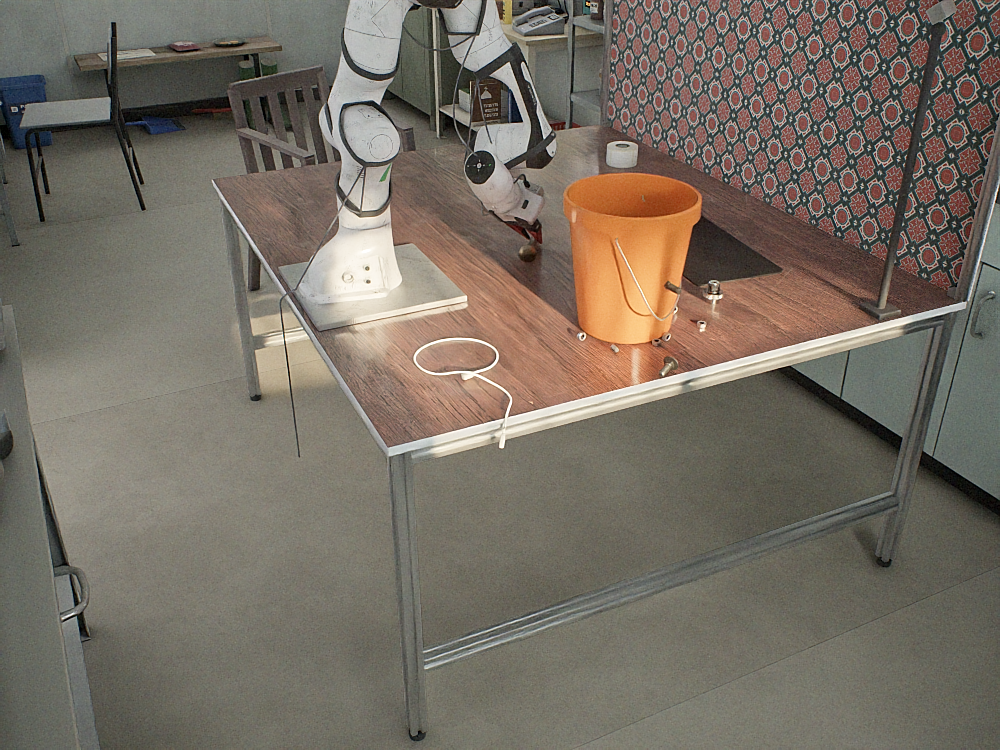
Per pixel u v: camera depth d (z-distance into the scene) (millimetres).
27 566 1236
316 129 3823
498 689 2111
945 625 2266
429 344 1926
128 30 5808
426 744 1988
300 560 2482
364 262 2069
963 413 2546
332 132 1976
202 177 5117
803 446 2909
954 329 2512
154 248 4282
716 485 2744
